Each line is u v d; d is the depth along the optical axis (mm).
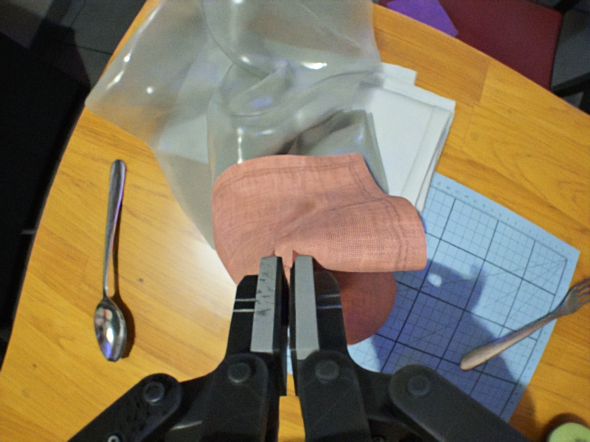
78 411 310
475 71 296
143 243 310
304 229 111
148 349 307
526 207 290
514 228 288
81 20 1136
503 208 289
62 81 931
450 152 296
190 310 305
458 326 289
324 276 100
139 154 313
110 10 1128
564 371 281
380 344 292
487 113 295
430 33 300
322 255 102
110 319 306
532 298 284
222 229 181
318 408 60
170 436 63
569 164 287
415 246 104
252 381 66
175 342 305
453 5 586
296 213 171
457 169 295
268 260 101
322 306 90
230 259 160
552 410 280
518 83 293
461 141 296
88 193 316
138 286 309
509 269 287
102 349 297
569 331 282
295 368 78
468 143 295
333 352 72
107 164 315
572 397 279
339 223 109
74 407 311
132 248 311
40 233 319
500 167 293
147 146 313
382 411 63
